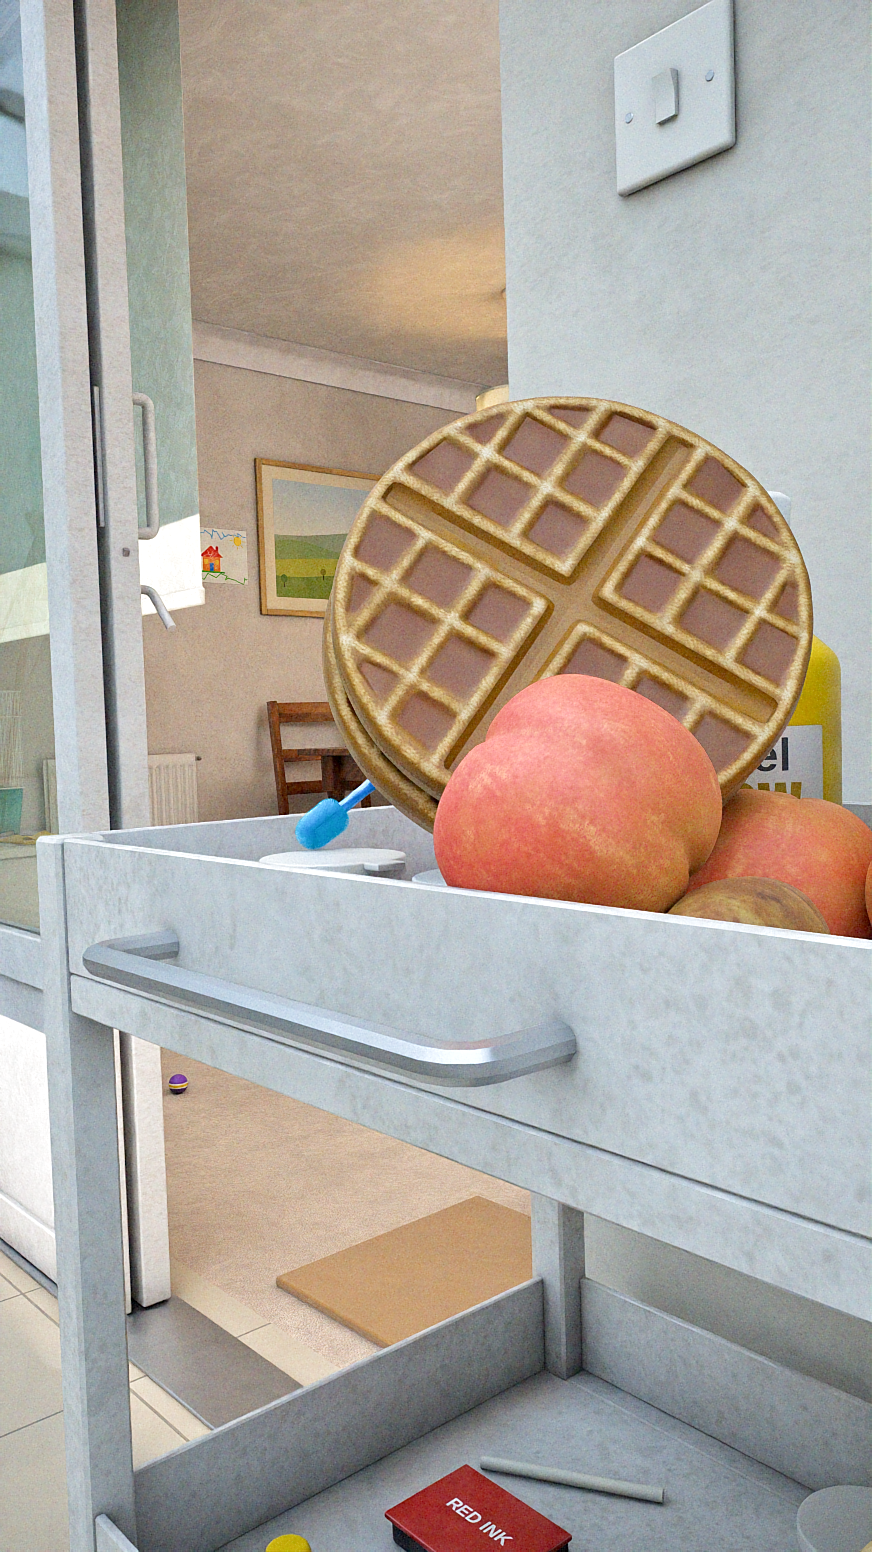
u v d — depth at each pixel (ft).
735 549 1.420
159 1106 5.494
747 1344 2.392
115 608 5.303
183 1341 5.181
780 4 2.166
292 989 1.268
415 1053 0.915
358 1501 2.066
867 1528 1.717
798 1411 2.070
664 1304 2.550
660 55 2.341
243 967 1.342
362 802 15.859
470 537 1.432
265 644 15.474
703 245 2.321
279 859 1.605
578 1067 0.956
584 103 2.528
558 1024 0.960
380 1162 7.271
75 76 5.147
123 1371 1.780
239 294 13.521
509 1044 0.915
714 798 1.075
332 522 16.094
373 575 1.401
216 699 15.008
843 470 2.125
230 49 8.643
